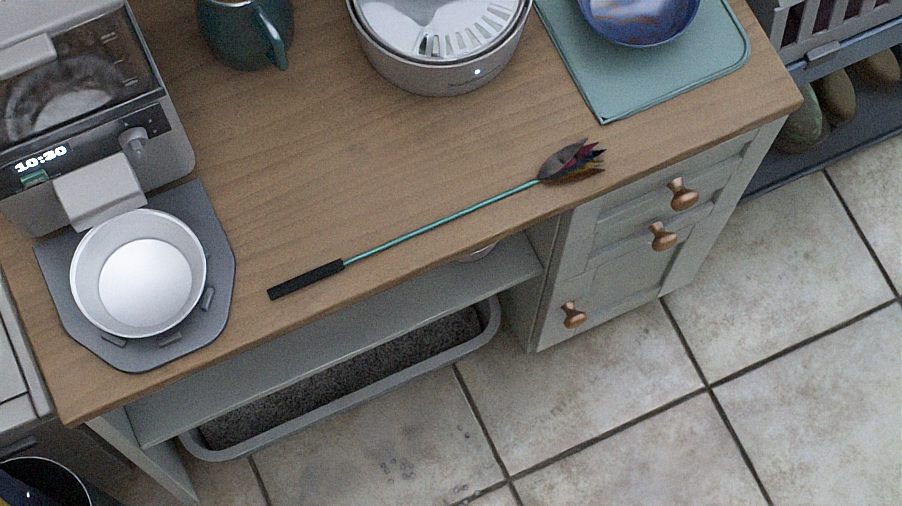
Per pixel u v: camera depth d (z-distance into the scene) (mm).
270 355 1674
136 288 1374
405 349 2069
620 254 1716
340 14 1478
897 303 2137
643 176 1444
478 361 2103
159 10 1478
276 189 1416
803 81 1721
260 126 1438
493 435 2068
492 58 1382
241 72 1456
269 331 1371
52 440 1691
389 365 2061
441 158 1428
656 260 1866
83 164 1276
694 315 2128
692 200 1504
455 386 2091
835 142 2213
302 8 1480
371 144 1432
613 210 1542
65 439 1711
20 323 1625
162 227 1375
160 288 1374
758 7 1546
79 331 1361
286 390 2048
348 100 1447
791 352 2111
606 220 1544
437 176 1422
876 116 2227
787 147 2183
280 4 1379
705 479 2051
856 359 2109
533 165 1427
